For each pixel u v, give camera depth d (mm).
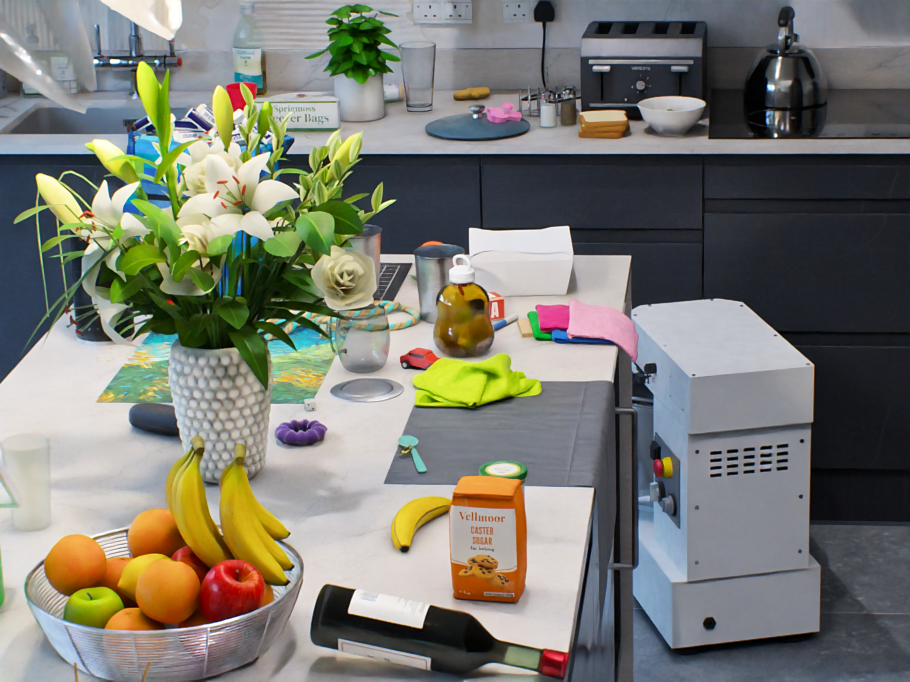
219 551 2861
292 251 3198
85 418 3715
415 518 3216
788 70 5637
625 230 5463
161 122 3349
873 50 5839
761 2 5856
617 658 4609
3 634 2960
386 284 4358
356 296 3225
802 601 4981
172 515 2974
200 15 6025
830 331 5461
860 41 5857
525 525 3008
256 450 3419
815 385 5503
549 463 3471
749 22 5874
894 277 5407
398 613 2794
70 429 3669
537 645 2888
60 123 6016
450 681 2801
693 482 4843
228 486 2865
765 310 5464
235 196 3277
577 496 3347
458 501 2982
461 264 4115
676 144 5355
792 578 4960
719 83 5906
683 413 4825
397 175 5467
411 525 3197
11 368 5717
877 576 5337
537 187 5438
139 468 3500
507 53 5944
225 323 3351
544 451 3519
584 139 5427
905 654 4954
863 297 5428
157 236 3202
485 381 3748
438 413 3690
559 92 5918
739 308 5188
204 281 3190
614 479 3809
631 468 4612
